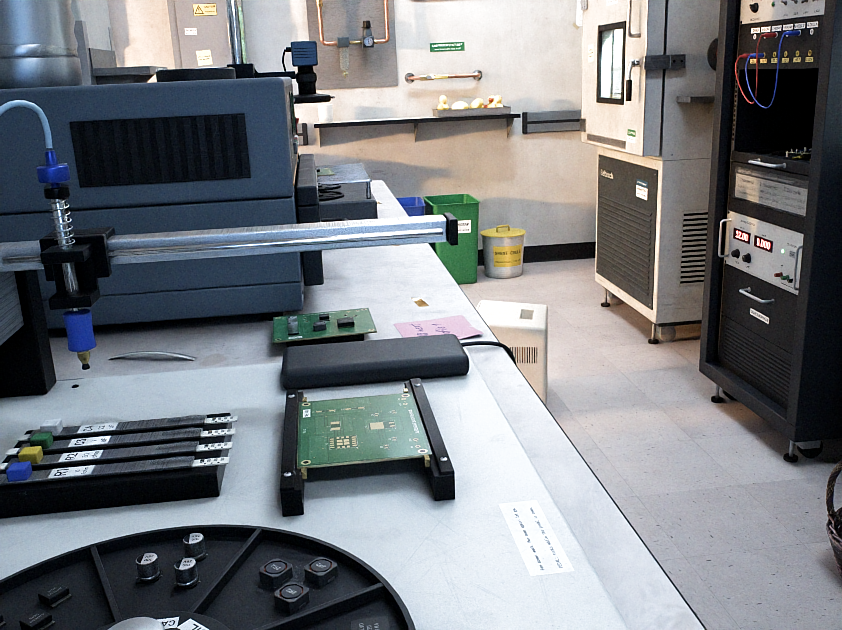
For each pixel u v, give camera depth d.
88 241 0.577
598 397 2.947
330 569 0.382
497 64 4.674
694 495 2.257
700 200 3.261
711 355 2.844
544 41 4.673
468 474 0.497
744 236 2.597
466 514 0.453
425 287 1.002
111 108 0.794
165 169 0.815
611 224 3.782
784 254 2.381
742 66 2.532
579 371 3.205
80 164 0.803
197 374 0.687
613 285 3.837
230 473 0.512
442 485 0.465
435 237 0.619
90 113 0.793
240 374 0.683
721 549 2.003
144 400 0.636
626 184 3.569
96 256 0.580
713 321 2.809
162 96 0.797
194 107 0.804
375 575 0.376
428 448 0.494
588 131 3.780
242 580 0.387
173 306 0.855
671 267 3.324
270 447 0.545
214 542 0.420
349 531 0.441
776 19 2.331
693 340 3.501
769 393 2.522
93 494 0.473
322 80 4.569
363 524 0.447
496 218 4.923
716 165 2.662
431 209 4.479
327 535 0.438
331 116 4.504
